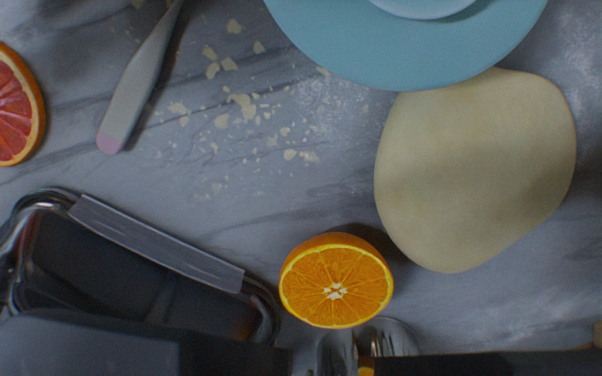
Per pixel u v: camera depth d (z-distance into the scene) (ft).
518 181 0.768
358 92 0.829
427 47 0.491
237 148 0.890
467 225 0.797
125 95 0.807
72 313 0.190
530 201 0.796
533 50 0.774
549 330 1.107
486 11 0.467
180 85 0.833
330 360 1.015
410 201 0.794
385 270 0.881
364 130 0.863
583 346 1.129
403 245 0.866
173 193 0.943
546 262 0.999
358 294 0.916
